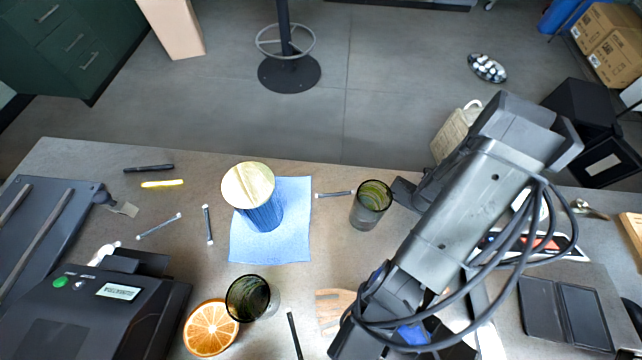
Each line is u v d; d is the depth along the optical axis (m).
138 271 0.490
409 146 1.873
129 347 0.379
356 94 2.133
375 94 2.138
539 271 0.500
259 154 1.807
